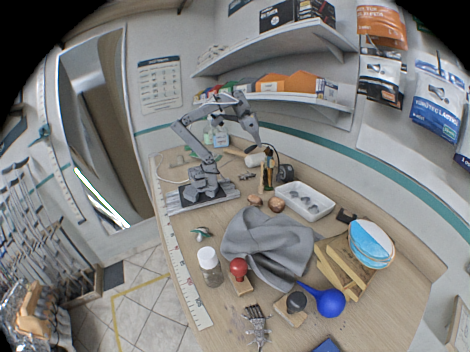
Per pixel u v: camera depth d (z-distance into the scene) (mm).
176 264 331
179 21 406
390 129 265
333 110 355
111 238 1142
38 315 272
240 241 343
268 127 674
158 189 574
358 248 250
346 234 309
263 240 330
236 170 683
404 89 156
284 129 601
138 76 583
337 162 468
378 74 151
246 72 582
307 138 528
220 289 295
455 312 146
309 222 439
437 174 199
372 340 202
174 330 921
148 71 597
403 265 317
